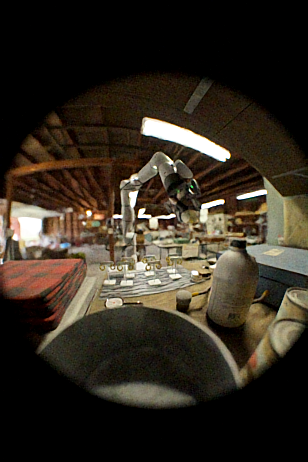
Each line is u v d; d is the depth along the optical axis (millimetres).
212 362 61
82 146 939
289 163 216
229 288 150
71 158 1471
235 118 145
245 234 3206
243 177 2275
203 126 197
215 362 58
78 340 76
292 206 350
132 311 127
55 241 4931
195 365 81
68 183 3929
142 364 102
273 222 693
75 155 1427
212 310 180
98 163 1592
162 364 103
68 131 814
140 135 1185
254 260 147
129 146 1175
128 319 125
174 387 67
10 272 164
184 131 782
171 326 117
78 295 285
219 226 4351
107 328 110
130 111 819
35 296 116
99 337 100
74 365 57
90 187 4707
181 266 590
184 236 6320
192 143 910
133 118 939
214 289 183
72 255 2542
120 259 3468
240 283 138
